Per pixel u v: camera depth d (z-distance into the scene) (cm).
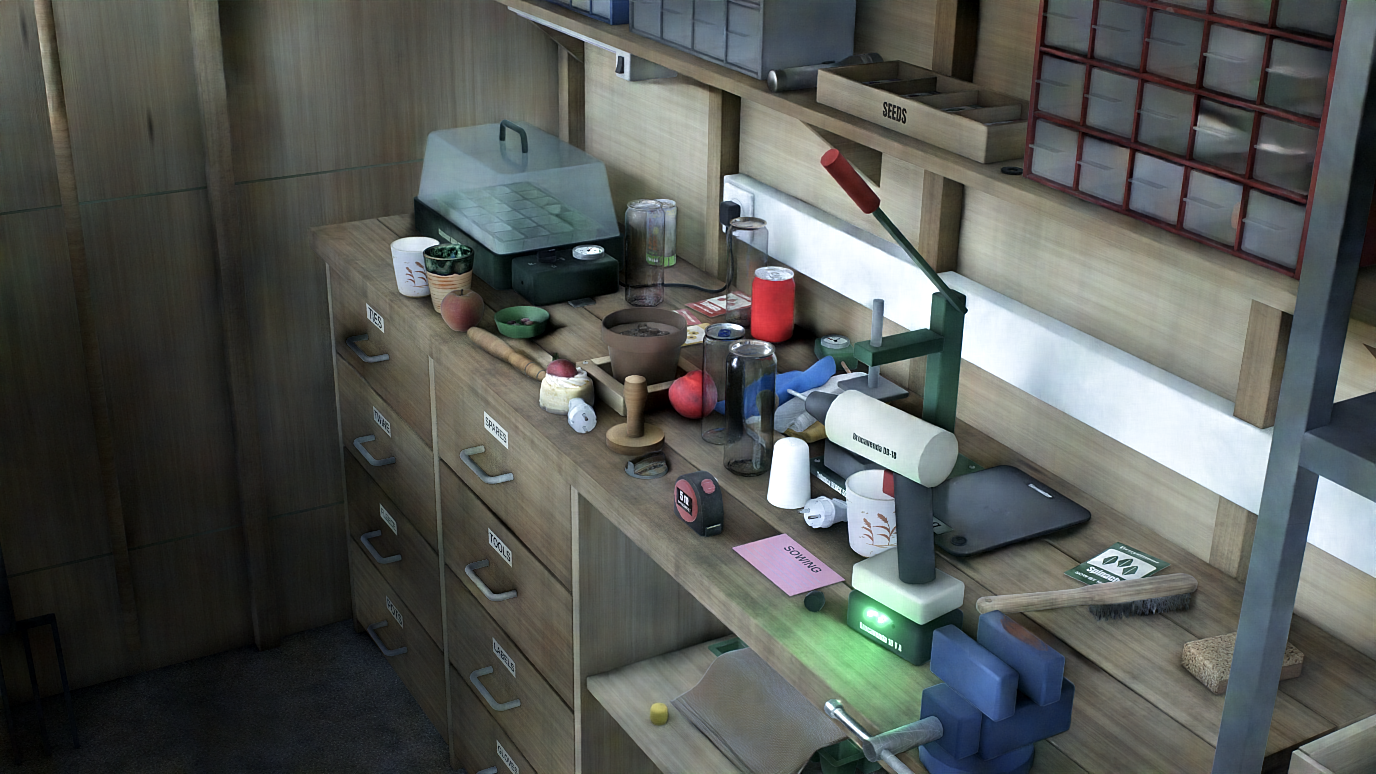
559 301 267.5
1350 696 164.4
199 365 307.2
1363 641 177.4
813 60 230.0
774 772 211.5
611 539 226.7
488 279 274.7
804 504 201.5
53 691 315.6
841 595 181.7
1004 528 193.4
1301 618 178.6
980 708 147.5
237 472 318.1
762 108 266.2
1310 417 123.5
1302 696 164.3
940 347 204.5
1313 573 182.0
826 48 230.4
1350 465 120.6
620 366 229.9
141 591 317.6
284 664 327.8
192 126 290.4
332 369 321.7
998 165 186.8
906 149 194.3
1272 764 155.8
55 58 263.2
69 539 306.2
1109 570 186.5
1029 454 222.4
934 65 218.6
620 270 284.0
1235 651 134.4
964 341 223.2
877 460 166.4
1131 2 162.6
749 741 217.7
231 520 322.1
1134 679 166.8
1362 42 112.6
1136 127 165.7
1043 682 147.7
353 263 285.1
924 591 167.2
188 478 314.2
